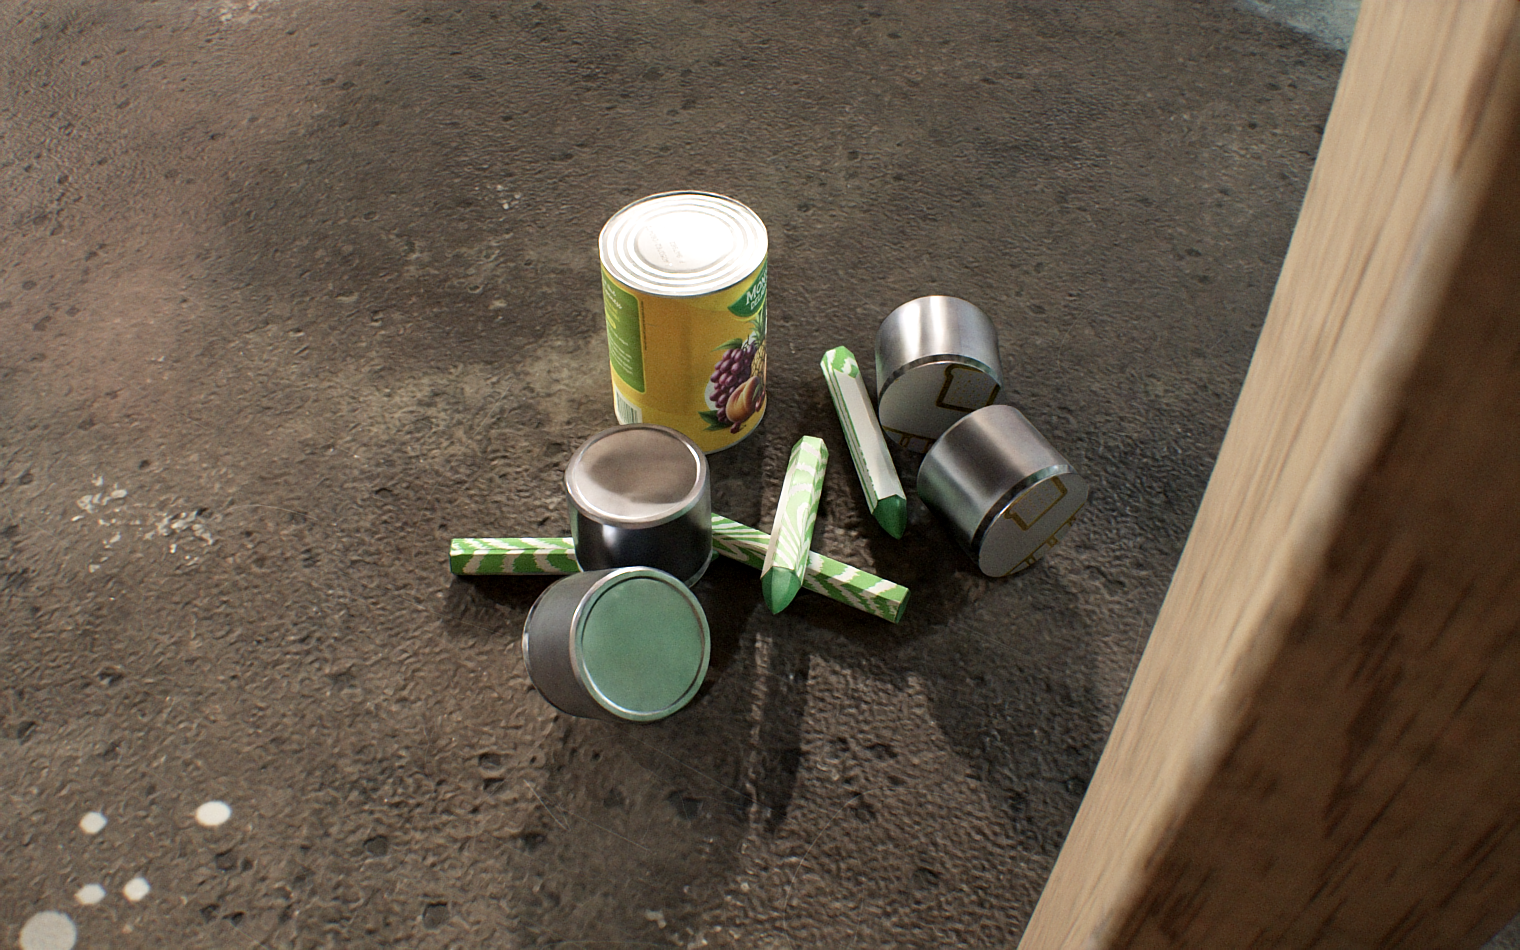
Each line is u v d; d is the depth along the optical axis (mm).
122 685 555
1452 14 69
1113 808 163
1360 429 77
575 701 506
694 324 585
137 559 604
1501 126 60
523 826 513
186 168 825
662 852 506
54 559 603
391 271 745
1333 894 112
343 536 614
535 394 676
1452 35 68
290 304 728
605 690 496
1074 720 544
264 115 864
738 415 638
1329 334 93
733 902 491
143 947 471
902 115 847
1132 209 781
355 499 629
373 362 694
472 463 645
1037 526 578
